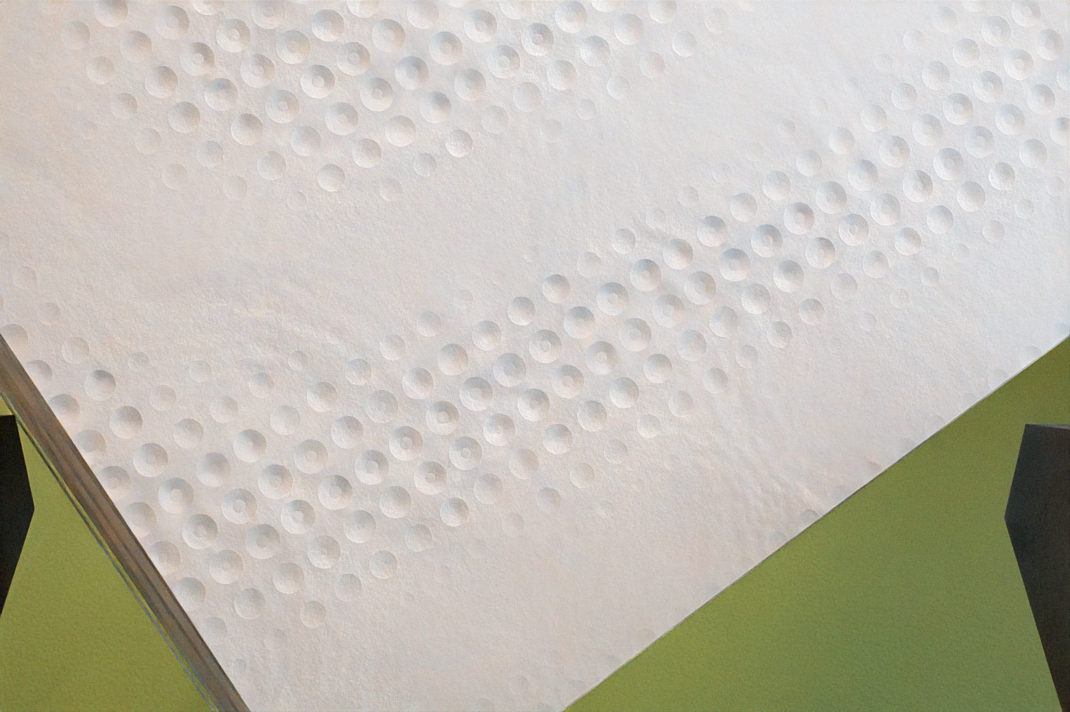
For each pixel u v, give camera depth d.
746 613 0.283
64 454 0.144
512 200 0.149
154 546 0.143
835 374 0.153
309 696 0.144
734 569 0.150
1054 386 0.299
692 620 0.282
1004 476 0.292
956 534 0.288
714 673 0.279
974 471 0.293
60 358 0.144
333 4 0.148
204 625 0.143
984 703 0.278
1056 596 0.153
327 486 0.145
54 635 0.279
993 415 0.296
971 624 0.283
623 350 0.150
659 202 0.151
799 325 0.153
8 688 0.276
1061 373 0.299
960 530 0.289
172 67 0.146
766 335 0.152
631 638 0.148
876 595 0.284
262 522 0.144
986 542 0.288
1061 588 0.152
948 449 0.294
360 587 0.145
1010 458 0.294
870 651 0.281
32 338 0.144
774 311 0.153
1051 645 0.155
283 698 0.143
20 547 0.165
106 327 0.144
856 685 0.279
